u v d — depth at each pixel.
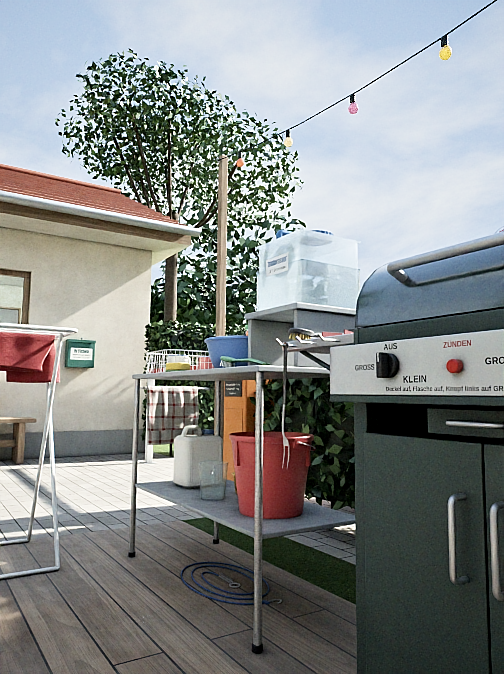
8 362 2.402
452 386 0.906
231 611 1.769
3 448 5.630
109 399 6.291
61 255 6.133
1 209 5.365
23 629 1.619
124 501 3.548
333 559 2.340
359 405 1.190
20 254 5.897
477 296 0.962
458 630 0.932
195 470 2.263
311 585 2.018
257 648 1.483
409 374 0.986
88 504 3.441
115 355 6.373
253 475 1.735
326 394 2.817
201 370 1.856
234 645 1.530
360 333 1.203
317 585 2.018
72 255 6.200
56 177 8.583
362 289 1.240
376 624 1.091
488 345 0.854
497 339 0.841
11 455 5.666
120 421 6.339
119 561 2.282
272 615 1.740
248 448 1.742
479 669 0.894
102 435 6.197
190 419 2.615
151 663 1.423
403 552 1.044
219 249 3.189
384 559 1.084
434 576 0.980
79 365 6.010
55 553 2.179
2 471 4.831
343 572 2.170
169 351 6.109
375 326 1.167
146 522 2.977
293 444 1.728
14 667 1.395
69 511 3.233
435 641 0.970
